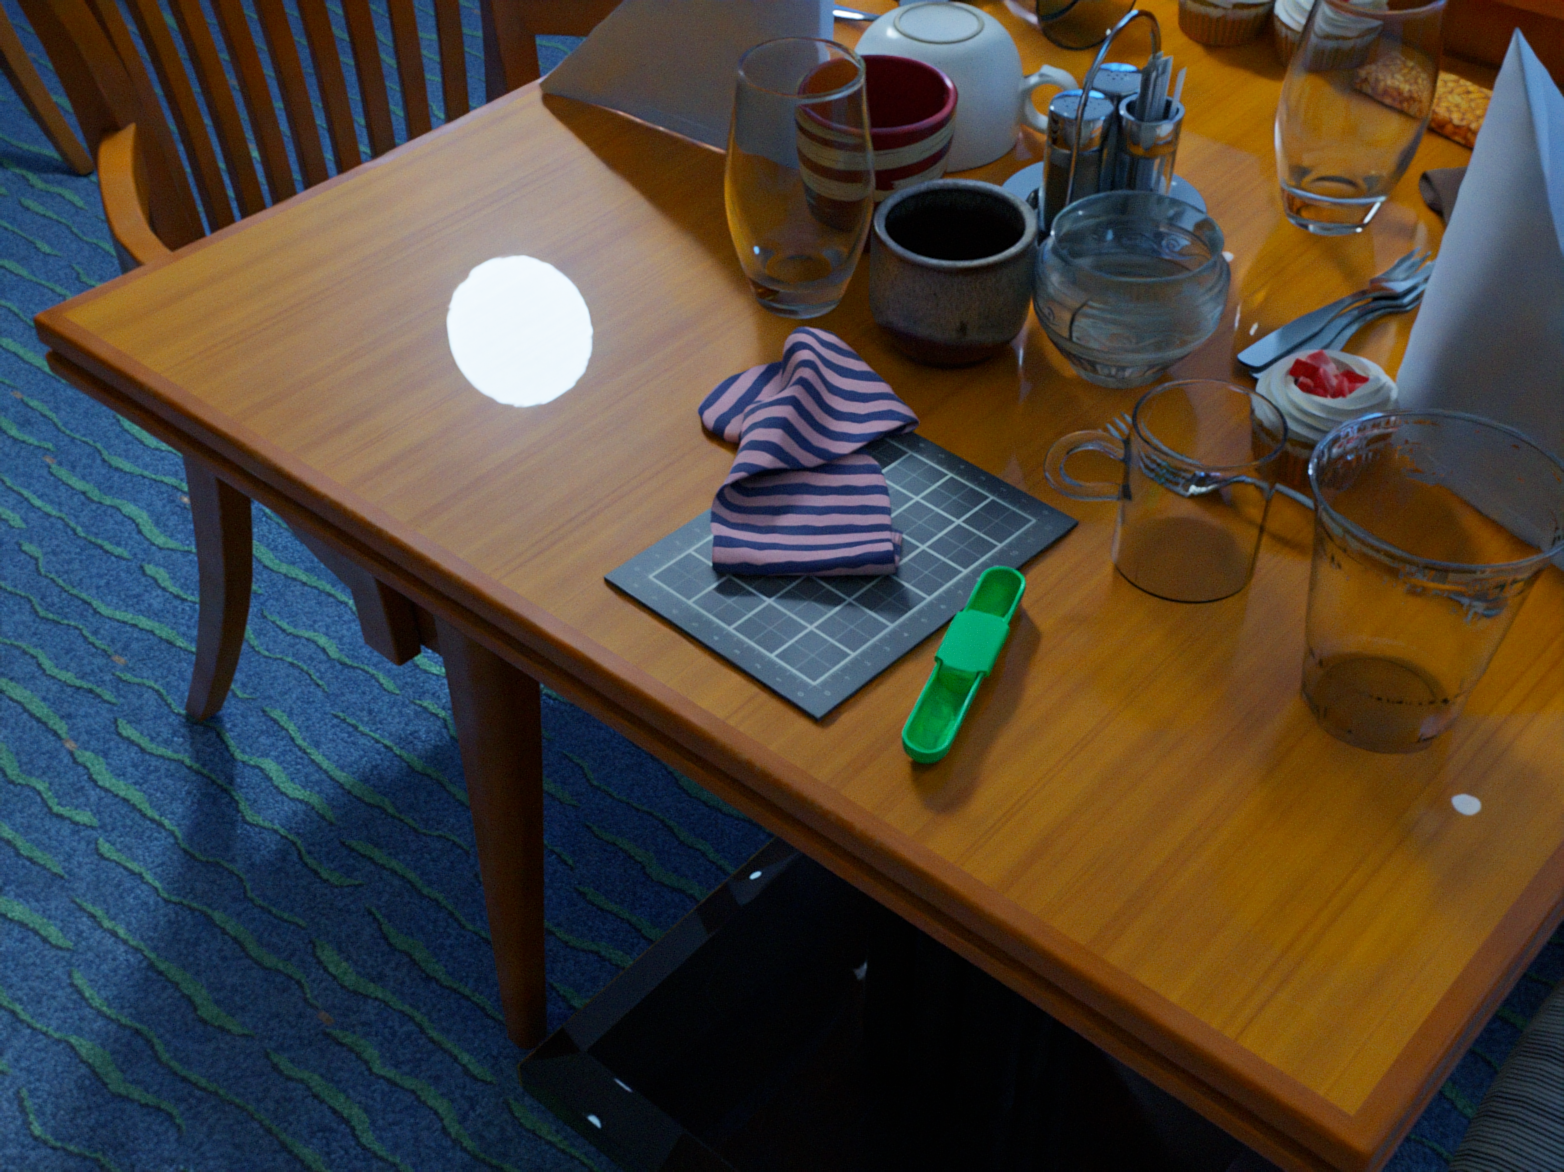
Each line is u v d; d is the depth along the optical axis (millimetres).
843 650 837
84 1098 1541
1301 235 1096
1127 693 823
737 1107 1470
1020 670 833
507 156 1157
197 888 1694
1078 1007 731
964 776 786
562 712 1854
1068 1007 732
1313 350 936
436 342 1013
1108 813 772
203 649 1765
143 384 983
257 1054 1569
